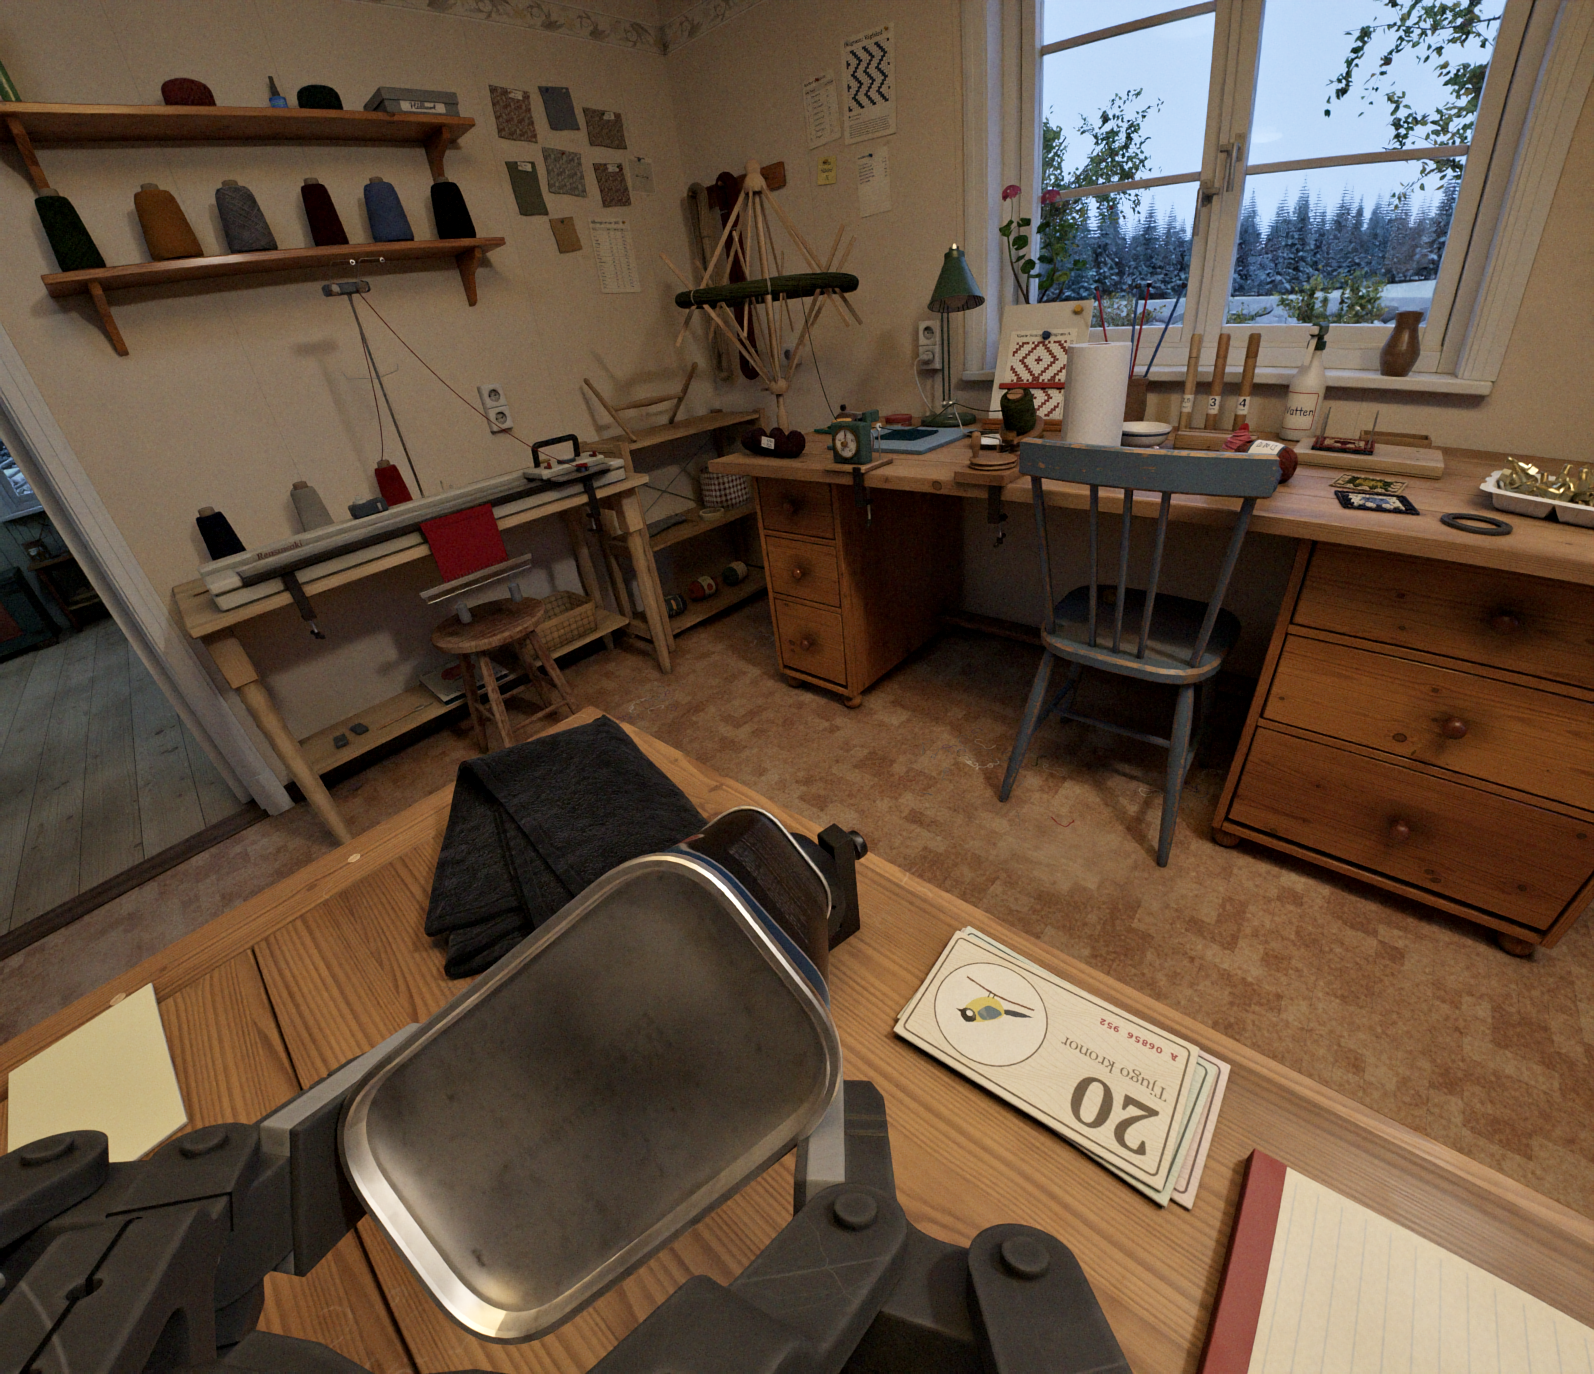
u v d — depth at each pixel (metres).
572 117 1.823
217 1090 0.284
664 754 0.497
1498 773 0.889
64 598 3.705
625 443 1.996
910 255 1.798
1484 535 0.767
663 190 2.138
